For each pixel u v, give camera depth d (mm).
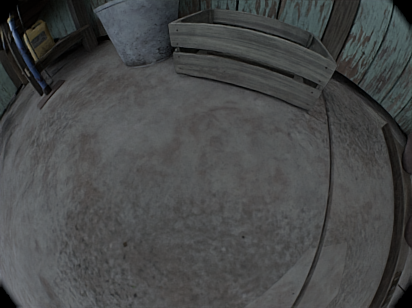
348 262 152
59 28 547
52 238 176
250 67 287
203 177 251
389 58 144
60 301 94
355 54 265
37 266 122
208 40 262
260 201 230
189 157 268
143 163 263
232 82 343
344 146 278
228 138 285
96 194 233
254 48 243
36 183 232
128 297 148
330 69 197
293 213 217
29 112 402
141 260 185
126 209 224
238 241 202
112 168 258
